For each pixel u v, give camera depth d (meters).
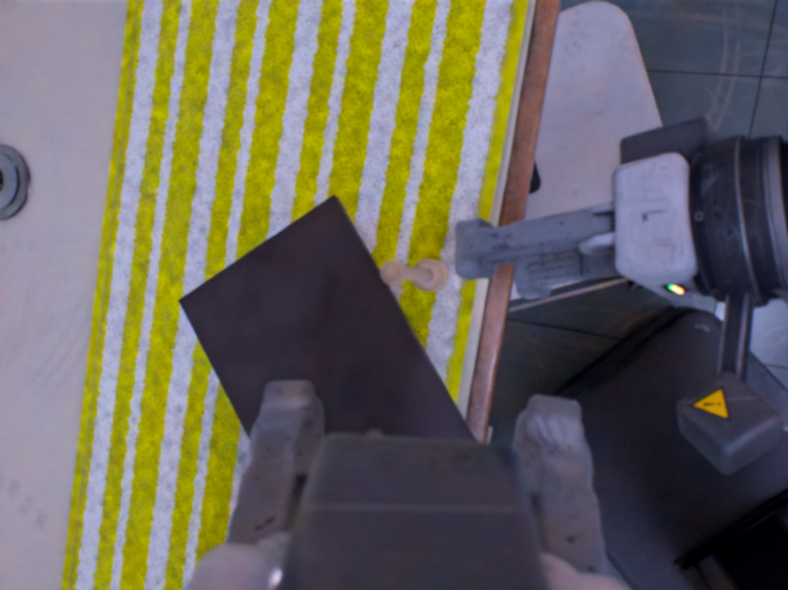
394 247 0.367
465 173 0.353
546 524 0.122
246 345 0.378
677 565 0.900
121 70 0.423
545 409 0.154
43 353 0.455
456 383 0.358
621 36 0.541
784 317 1.071
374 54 0.367
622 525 0.929
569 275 0.291
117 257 0.427
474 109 0.351
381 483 0.075
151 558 0.427
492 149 0.348
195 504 0.415
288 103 0.385
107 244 0.429
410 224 0.364
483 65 0.348
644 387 0.914
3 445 0.469
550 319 1.190
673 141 0.229
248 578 0.085
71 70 0.440
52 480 0.456
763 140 0.203
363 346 0.356
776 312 1.075
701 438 0.192
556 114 0.559
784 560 0.753
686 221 0.204
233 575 0.086
